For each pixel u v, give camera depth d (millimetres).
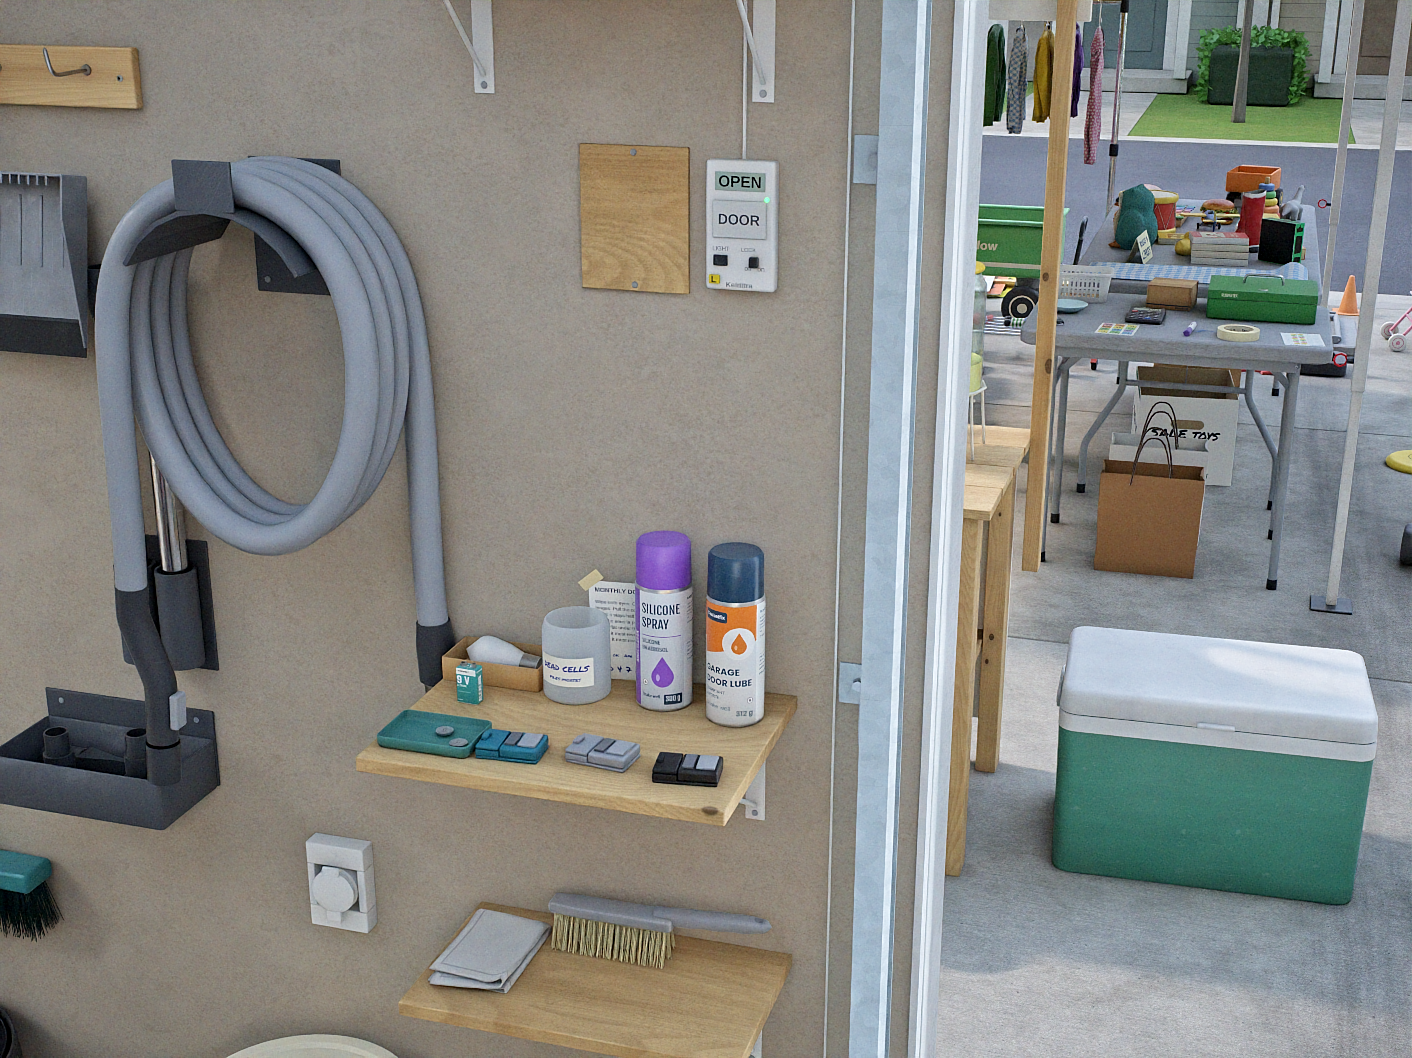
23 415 2294
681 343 1993
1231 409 5898
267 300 2134
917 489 1964
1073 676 3499
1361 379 4715
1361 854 3637
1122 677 3495
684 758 1896
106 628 2362
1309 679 3487
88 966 2564
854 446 1970
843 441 1972
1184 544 5116
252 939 2456
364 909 2345
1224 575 5173
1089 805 3507
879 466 1847
